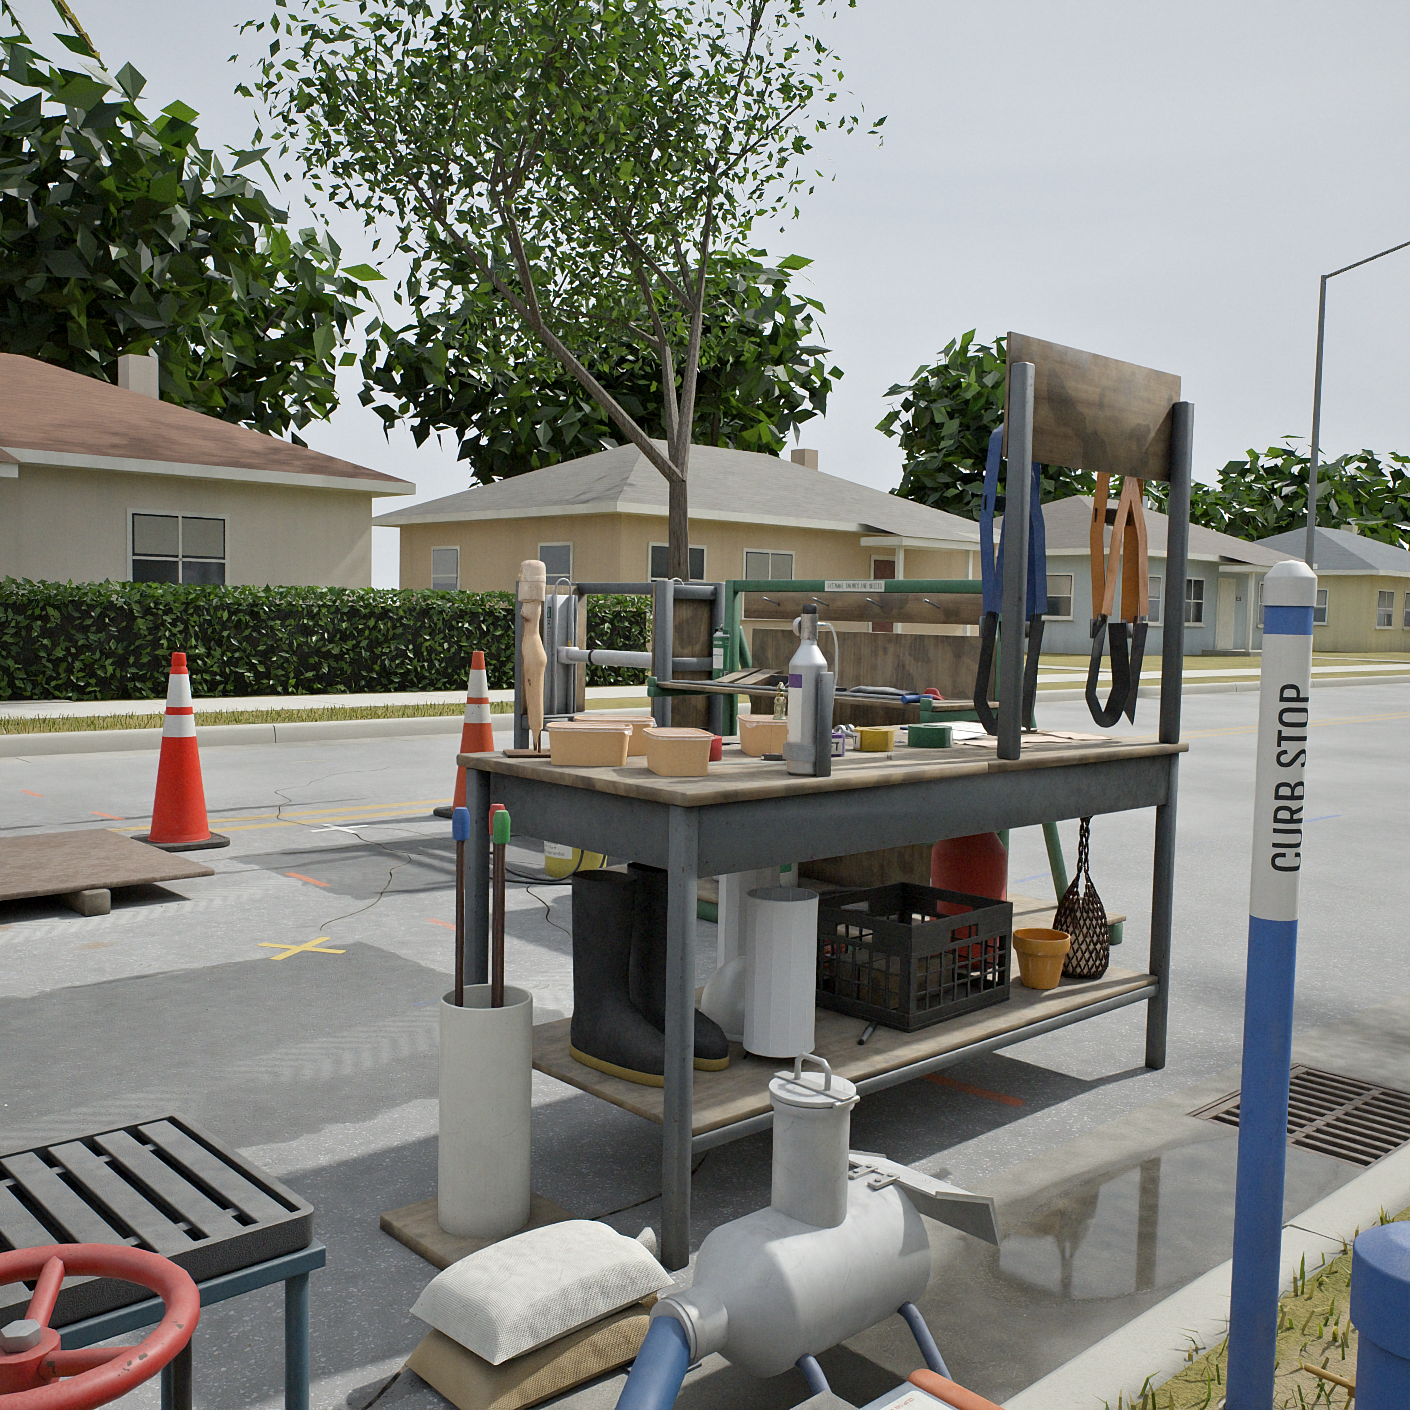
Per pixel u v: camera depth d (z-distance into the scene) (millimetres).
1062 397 3111
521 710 6952
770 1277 1876
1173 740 3475
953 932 3413
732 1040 2949
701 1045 2752
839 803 2657
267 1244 1231
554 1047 2881
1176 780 3539
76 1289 1119
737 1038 2947
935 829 2869
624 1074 2685
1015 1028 3128
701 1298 1859
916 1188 2075
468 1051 2456
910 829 2812
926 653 5055
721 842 2447
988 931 3226
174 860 5534
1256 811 1453
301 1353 1266
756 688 5123
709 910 5158
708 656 6408
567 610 7051
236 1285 1208
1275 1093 1450
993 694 4849
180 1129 1472
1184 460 3426
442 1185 2509
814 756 2607
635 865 2953
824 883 5429
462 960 2520
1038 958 3390
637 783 2459
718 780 2527
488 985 2612
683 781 2501
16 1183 1326
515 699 6988
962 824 2932
